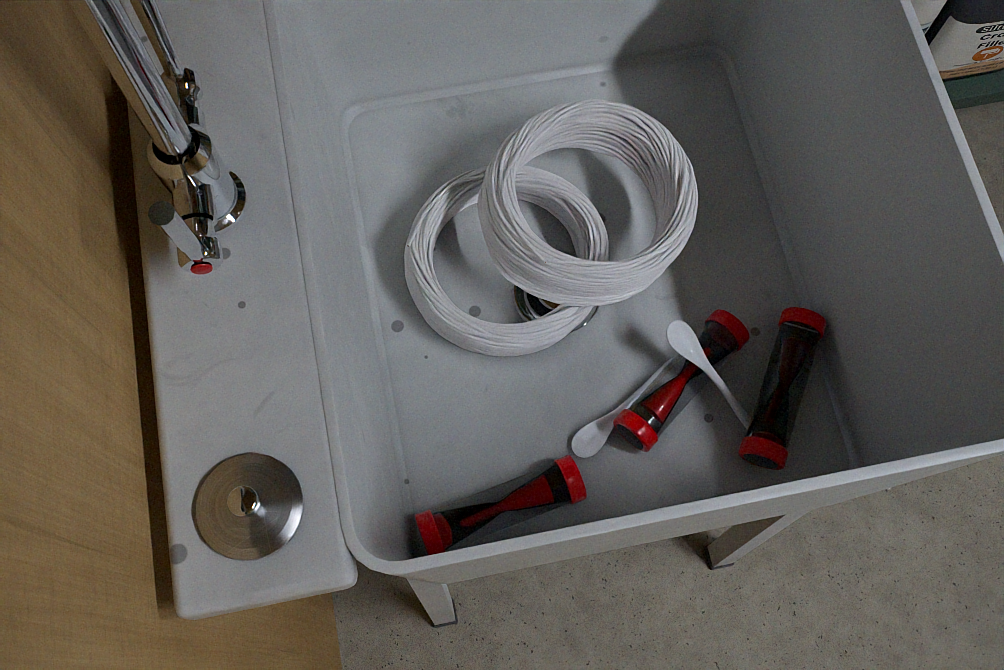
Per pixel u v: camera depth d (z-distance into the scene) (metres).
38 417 0.509
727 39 1.105
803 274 1.029
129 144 0.790
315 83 0.946
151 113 0.583
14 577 0.449
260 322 0.686
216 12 0.768
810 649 1.446
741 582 1.475
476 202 1.057
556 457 0.973
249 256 0.702
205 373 0.674
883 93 0.826
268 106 0.741
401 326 1.015
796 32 0.958
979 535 1.502
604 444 0.978
